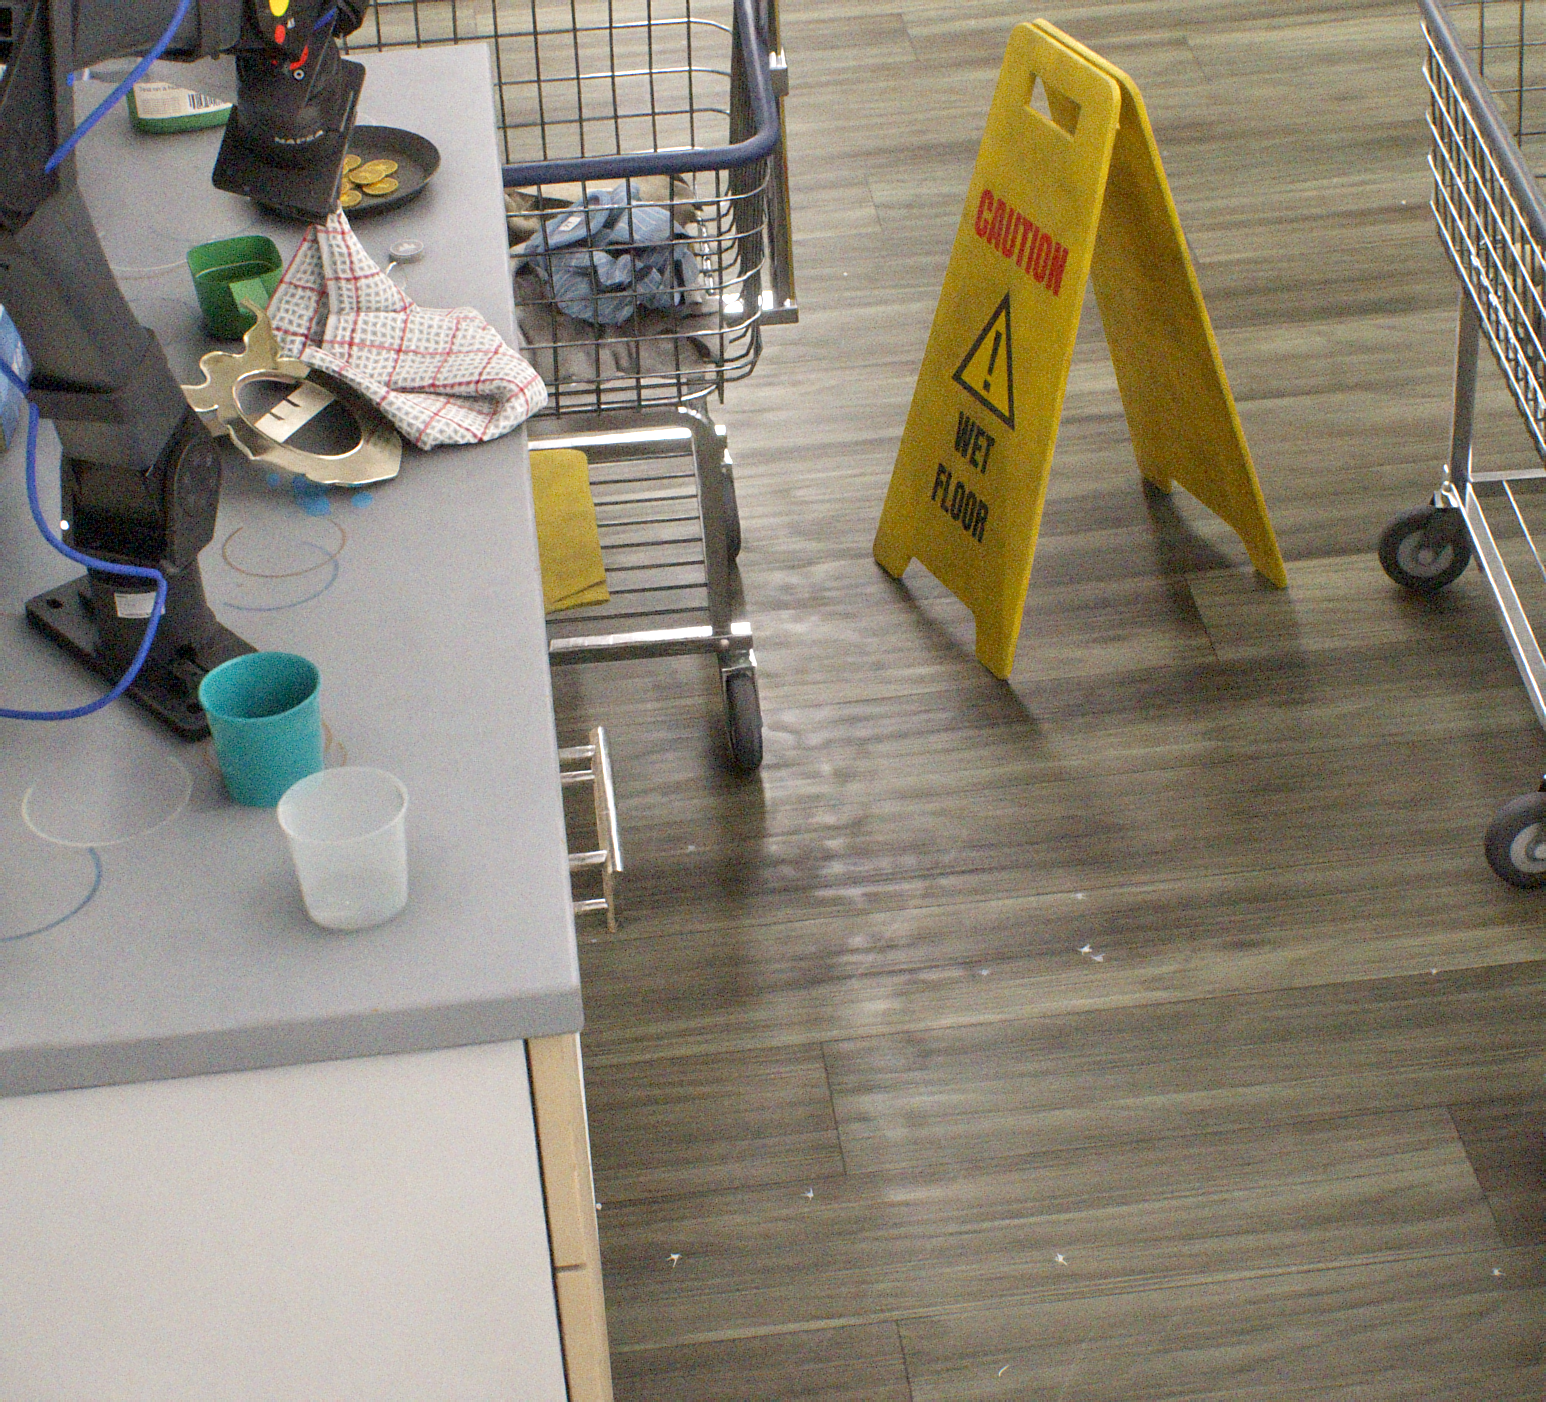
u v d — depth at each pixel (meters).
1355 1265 2.787
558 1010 1.712
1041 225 3.420
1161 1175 2.891
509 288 2.360
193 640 1.958
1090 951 3.152
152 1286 1.797
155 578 1.910
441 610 2.010
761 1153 2.942
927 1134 2.951
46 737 1.920
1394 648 3.548
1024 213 3.447
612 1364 2.738
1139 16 4.985
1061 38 3.400
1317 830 3.290
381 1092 1.744
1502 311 3.093
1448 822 3.289
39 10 1.702
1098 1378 2.696
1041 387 3.435
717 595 3.349
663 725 3.502
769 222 3.362
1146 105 4.722
